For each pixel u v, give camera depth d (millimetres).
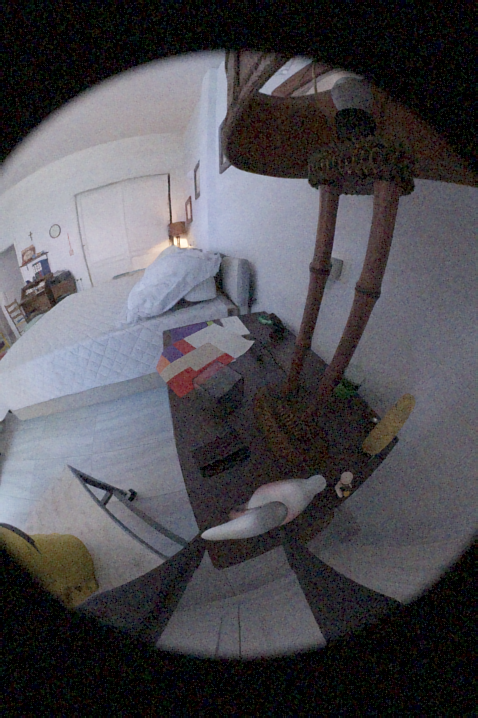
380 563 122
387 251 90
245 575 315
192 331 615
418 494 191
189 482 236
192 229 2111
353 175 69
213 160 787
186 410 357
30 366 510
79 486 240
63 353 602
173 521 495
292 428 278
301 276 536
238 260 751
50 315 1078
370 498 356
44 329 821
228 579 299
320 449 250
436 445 180
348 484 182
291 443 265
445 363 173
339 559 255
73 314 982
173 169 1807
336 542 372
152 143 1295
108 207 1815
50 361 574
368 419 318
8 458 366
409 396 184
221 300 947
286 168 192
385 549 156
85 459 635
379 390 347
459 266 103
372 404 373
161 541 409
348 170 67
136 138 1095
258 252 742
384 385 331
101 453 692
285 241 546
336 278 377
